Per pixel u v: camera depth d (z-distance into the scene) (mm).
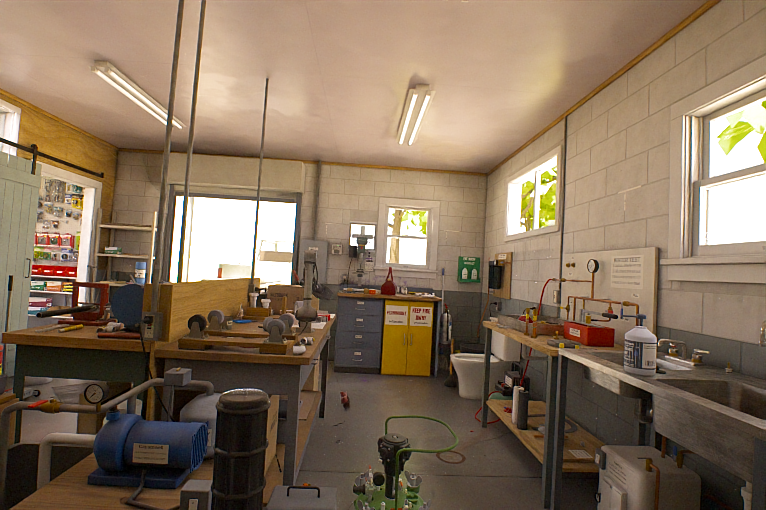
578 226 3040
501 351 3945
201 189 5183
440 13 2156
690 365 1772
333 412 3370
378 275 5333
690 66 2018
